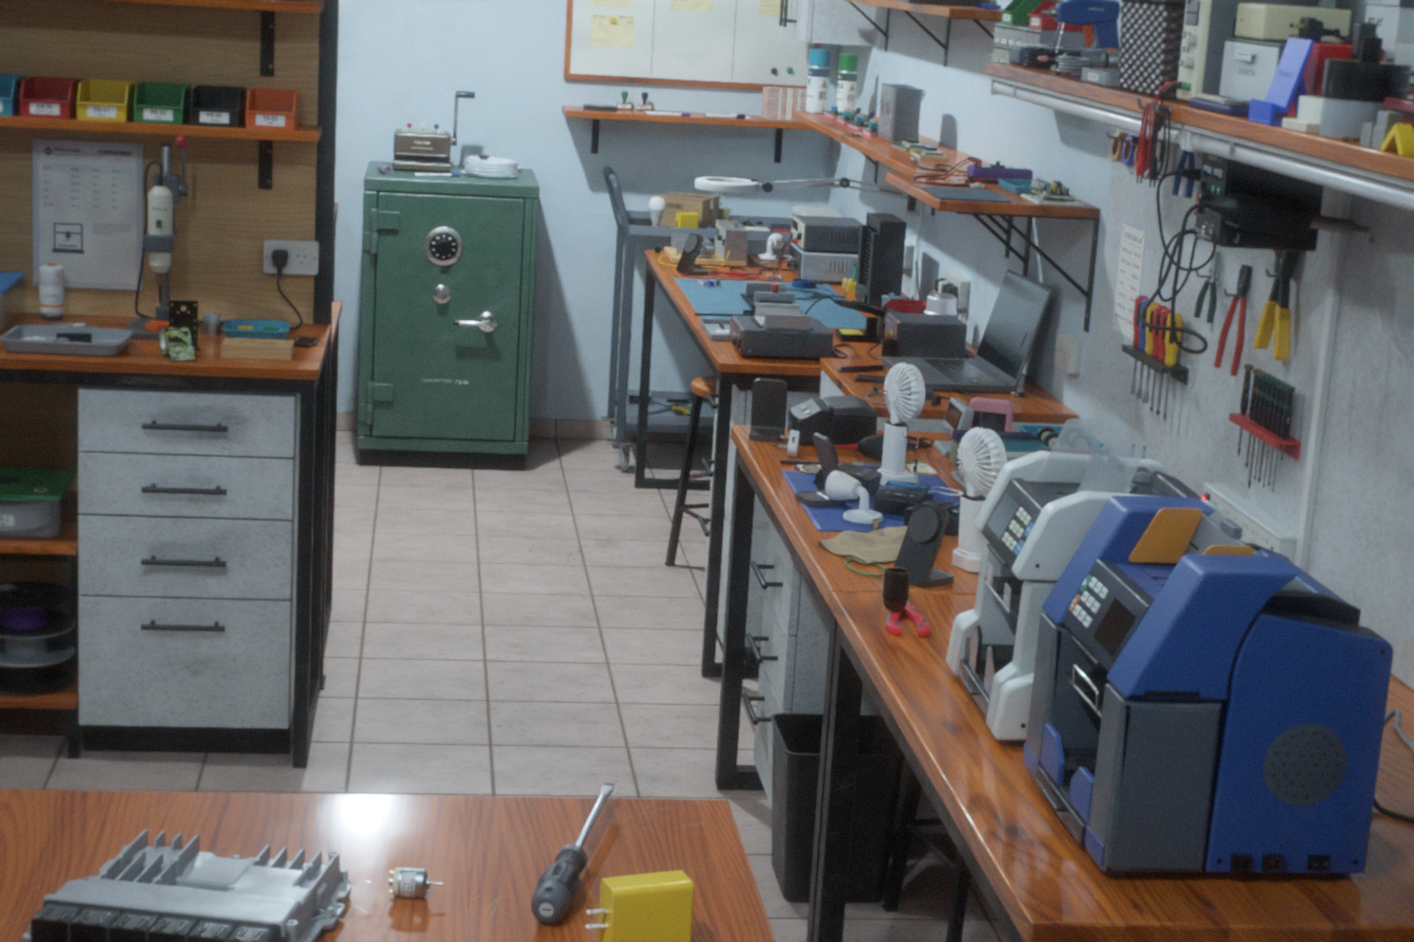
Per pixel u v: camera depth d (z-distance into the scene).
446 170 7.544
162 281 4.833
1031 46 4.455
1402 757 2.888
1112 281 4.615
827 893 3.555
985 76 5.816
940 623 3.352
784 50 7.893
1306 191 3.368
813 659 4.393
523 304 7.439
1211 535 2.571
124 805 2.100
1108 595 2.546
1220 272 3.989
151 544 4.652
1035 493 2.930
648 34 7.827
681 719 5.235
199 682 4.730
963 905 3.986
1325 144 2.817
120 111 4.801
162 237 4.790
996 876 2.454
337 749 4.908
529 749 4.980
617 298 7.945
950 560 3.711
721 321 5.914
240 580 4.691
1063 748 2.668
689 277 6.743
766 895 4.283
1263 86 3.186
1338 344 3.464
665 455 7.956
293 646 4.835
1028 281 5.186
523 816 2.133
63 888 1.814
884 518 3.956
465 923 1.894
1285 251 3.610
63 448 5.120
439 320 7.413
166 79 4.963
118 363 4.541
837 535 3.777
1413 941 2.371
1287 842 2.448
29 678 4.777
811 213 7.115
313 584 5.216
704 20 7.838
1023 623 2.826
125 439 4.597
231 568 4.683
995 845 2.515
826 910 3.561
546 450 7.919
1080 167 4.940
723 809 2.181
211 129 4.824
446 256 7.358
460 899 1.941
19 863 1.958
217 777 4.705
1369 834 2.459
